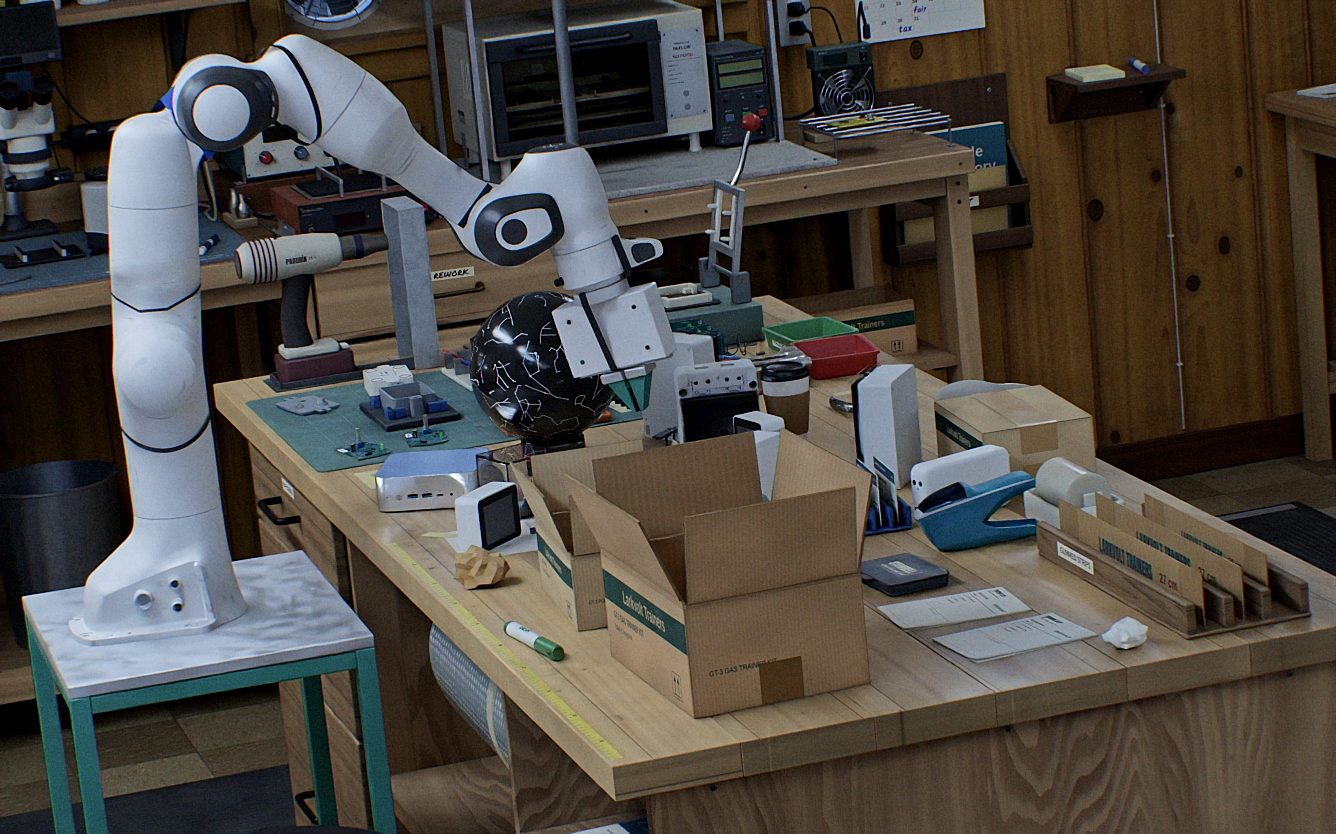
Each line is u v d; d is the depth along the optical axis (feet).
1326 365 27.002
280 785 22.281
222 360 24.918
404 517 16.223
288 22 24.874
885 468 15.361
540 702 13.569
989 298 26.464
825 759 12.979
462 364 18.674
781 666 13.220
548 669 13.888
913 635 13.860
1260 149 26.876
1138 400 26.958
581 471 14.894
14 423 24.586
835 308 24.649
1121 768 13.513
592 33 23.874
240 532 25.182
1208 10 26.539
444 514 16.207
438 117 24.829
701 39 24.156
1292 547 25.042
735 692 13.183
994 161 26.118
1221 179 26.820
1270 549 14.488
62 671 15.216
